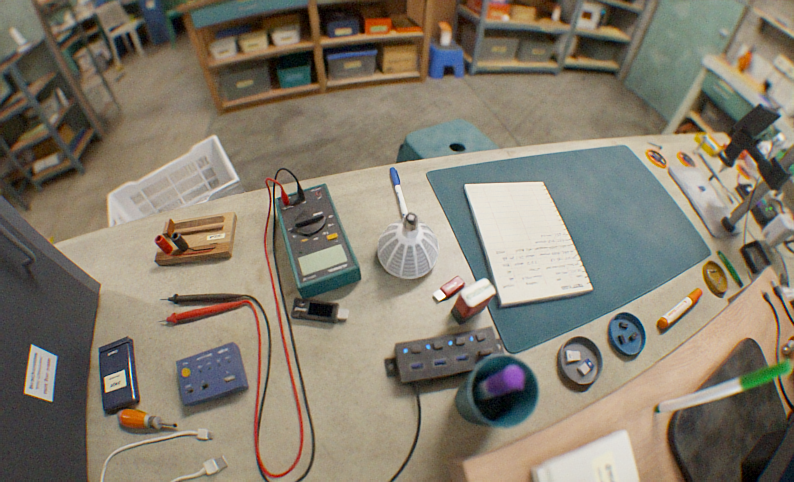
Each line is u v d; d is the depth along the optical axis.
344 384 0.334
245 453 0.281
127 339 0.333
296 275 0.376
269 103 2.007
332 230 0.418
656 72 2.075
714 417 0.184
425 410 0.318
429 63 2.381
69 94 1.505
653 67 2.086
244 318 0.377
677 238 0.455
